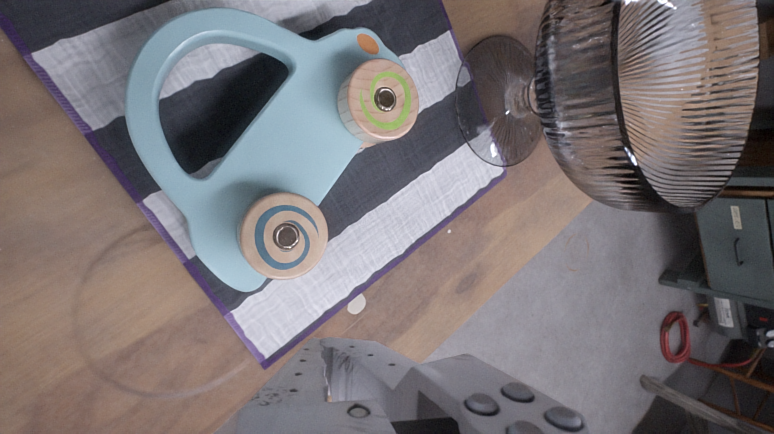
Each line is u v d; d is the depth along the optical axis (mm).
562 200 350
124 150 189
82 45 176
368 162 252
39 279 180
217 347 220
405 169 267
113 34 181
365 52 210
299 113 197
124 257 195
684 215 2182
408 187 269
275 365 237
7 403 179
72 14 175
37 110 174
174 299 207
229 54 207
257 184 190
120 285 195
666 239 2115
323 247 188
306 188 200
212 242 183
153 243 200
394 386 99
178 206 177
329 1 230
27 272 177
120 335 197
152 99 171
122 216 193
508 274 326
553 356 1748
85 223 186
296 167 198
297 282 237
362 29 209
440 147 279
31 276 178
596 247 1821
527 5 307
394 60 218
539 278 1652
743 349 2656
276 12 216
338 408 77
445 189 284
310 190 201
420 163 272
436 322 294
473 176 296
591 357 1888
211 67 204
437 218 284
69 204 182
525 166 323
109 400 198
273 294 231
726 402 2444
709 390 2544
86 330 190
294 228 180
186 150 202
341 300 253
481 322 1515
